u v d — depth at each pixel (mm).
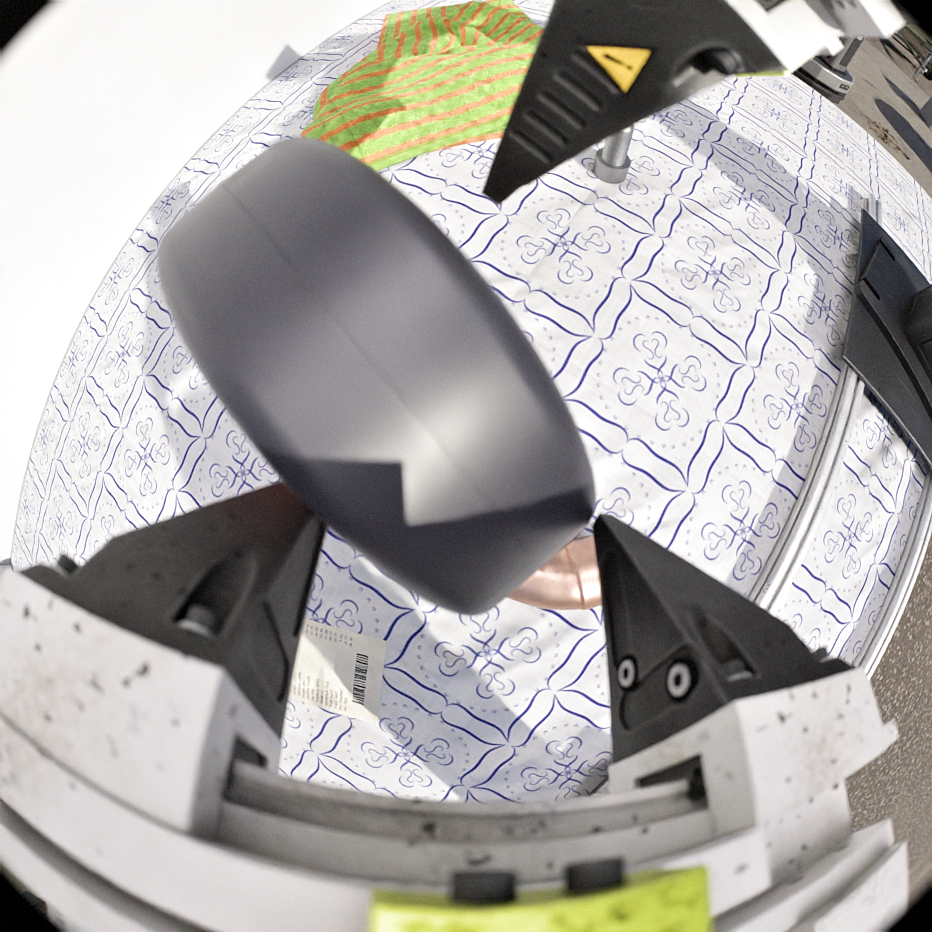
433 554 70
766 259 281
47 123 134
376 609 286
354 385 57
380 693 280
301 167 57
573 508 86
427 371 59
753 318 278
